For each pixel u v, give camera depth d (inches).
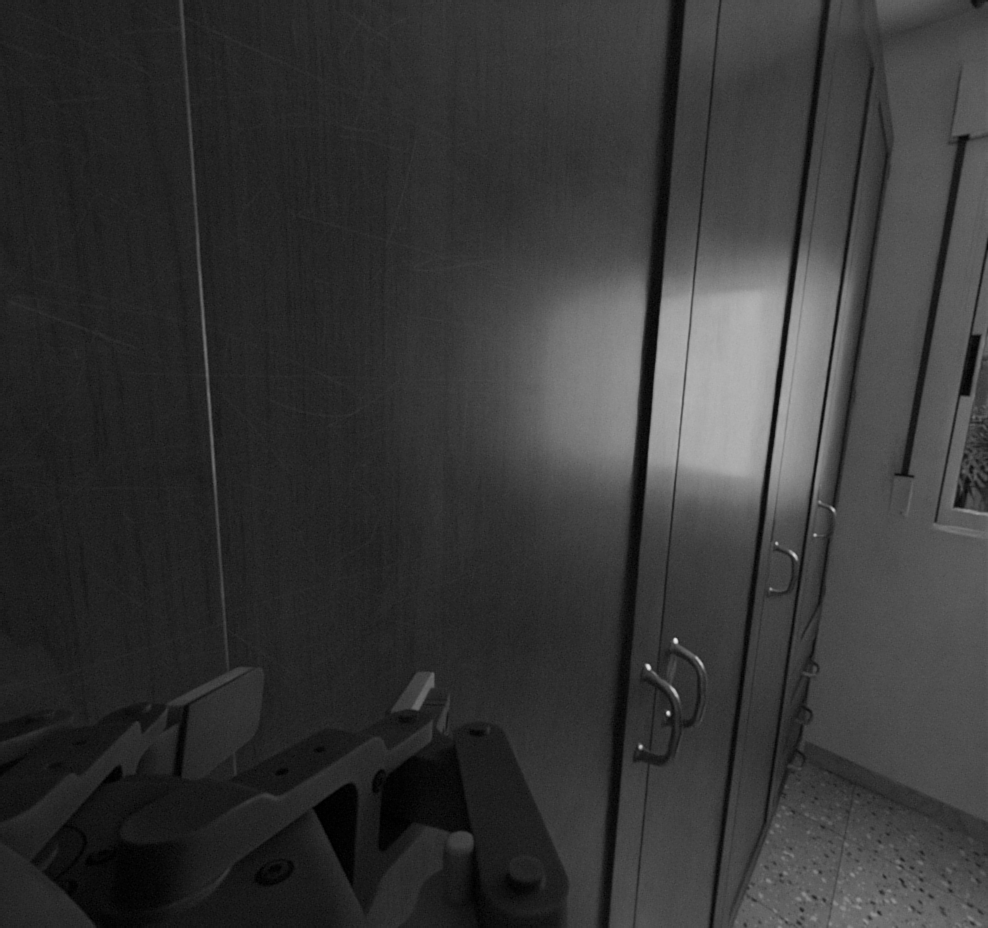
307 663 8.62
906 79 58.05
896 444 62.24
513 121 10.65
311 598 8.50
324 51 7.43
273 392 7.54
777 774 56.57
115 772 3.74
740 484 28.64
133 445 6.03
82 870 2.61
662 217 16.34
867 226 54.01
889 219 60.40
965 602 59.43
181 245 6.13
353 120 7.92
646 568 18.86
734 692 34.93
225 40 6.45
